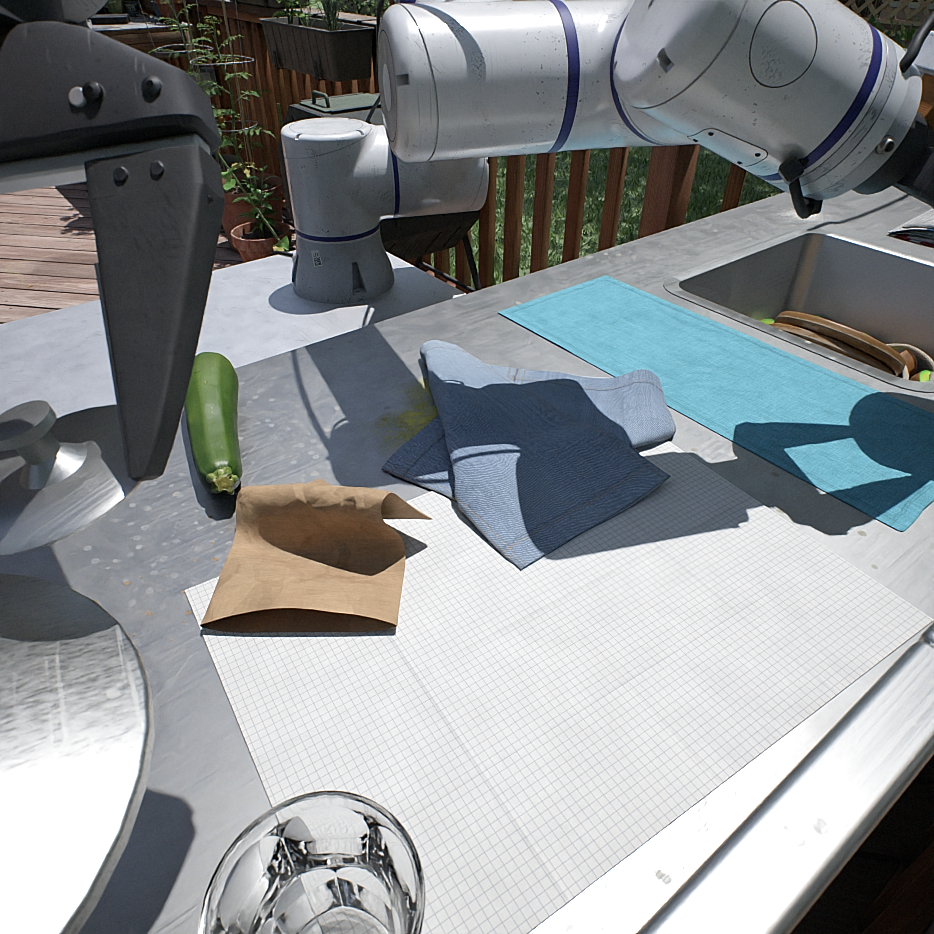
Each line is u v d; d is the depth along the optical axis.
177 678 0.423
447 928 0.315
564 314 0.826
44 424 0.226
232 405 0.609
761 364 0.730
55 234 3.656
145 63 0.206
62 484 0.232
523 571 0.492
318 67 2.599
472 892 0.327
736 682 0.419
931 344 0.982
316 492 0.481
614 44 0.462
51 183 0.225
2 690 0.211
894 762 0.188
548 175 2.194
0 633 0.231
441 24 0.446
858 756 0.189
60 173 0.218
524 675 0.423
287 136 1.137
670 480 0.574
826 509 0.547
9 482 0.240
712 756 0.381
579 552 0.507
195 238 0.213
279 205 3.370
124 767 0.200
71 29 0.207
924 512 0.544
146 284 0.213
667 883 0.331
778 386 0.694
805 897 0.162
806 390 0.687
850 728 0.196
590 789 0.366
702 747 0.385
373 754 0.382
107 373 1.069
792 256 1.057
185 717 0.402
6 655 0.222
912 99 0.416
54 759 0.197
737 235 1.047
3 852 0.177
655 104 0.408
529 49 0.457
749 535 0.521
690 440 0.622
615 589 0.479
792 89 0.391
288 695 0.412
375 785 0.368
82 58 0.207
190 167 0.210
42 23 0.208
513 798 0.363
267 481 0.576
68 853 0.180
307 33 2.551
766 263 1.019
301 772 0.374
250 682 0.419
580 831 0.349
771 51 0.377
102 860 0.181
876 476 0.577
